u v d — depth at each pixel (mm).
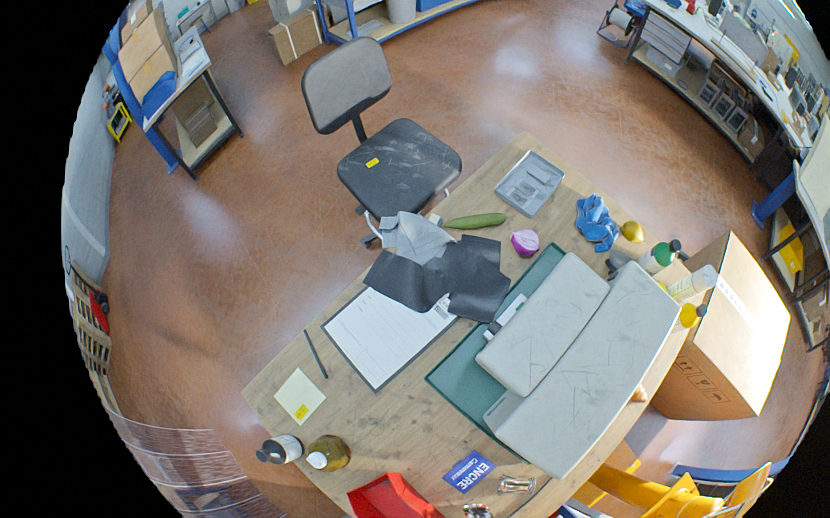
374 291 821
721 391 789
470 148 2092
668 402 1209
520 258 878
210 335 1467
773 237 1916
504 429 476
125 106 2482
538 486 605
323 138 2109
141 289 1498
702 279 659
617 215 947
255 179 1955
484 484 611
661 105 2457
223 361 1410
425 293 815
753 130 1976
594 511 978
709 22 2082
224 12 3516
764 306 833
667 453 1242
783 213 1848
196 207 1845
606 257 886
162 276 1582
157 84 1166
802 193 1115
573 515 618
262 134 2136
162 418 1057
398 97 2289
